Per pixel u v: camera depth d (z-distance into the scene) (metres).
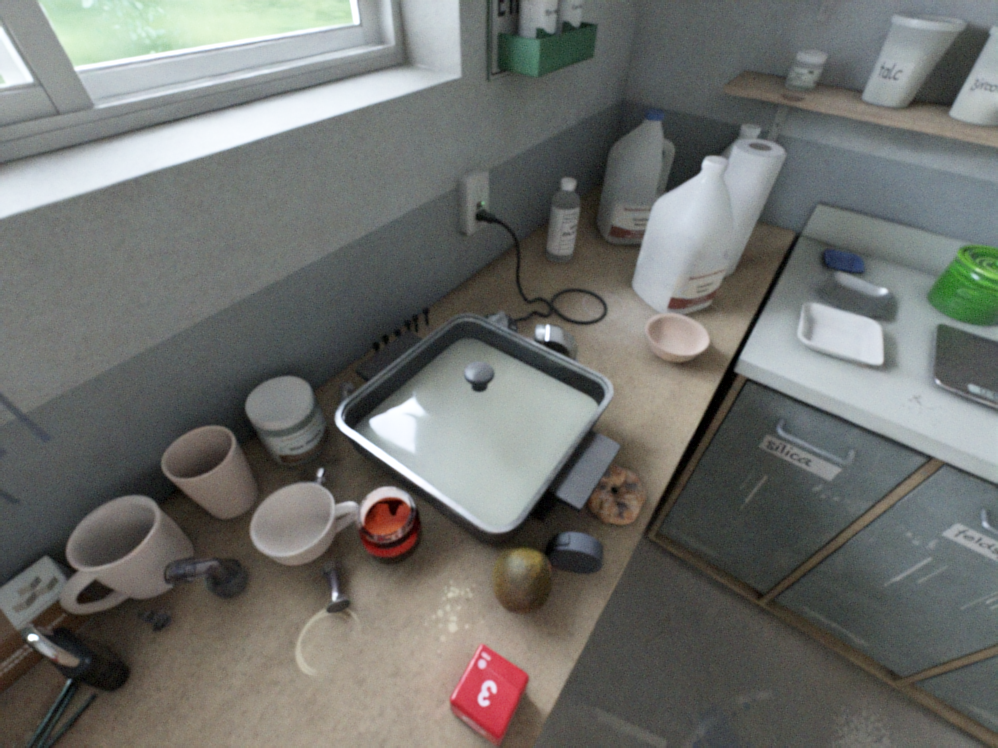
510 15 0.798
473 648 0.531
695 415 0.789
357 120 0.646
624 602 1.421
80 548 0.510
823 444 0.926
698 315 0.985
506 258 1.117
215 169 0.523
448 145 0.818
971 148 0.986
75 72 0.490
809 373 0.872
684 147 1.310
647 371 0.860
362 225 0.735
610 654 1.321
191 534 0.613
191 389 0.614
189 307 0.566
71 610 0.479
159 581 0.543
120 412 0.552
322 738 0.470
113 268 0.483
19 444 0.482
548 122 1.056
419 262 0.891
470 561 0.601
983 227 1.046
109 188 0.452
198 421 0.644
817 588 1.170
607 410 0.790
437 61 0.782
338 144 0.638
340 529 0.600
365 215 0.731
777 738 1.199
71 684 0.491
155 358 0.558
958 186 1.031
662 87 1.256
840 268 1.112
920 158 1.041
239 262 0.593
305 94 0.672
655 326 0.902
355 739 0.470
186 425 0.631
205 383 0.627
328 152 0.630
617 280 1.068
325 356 0.792
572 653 0.531
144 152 0.506
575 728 1.199
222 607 0.552
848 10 0.975
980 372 0.864
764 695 1.264
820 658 1.332
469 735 0.476
